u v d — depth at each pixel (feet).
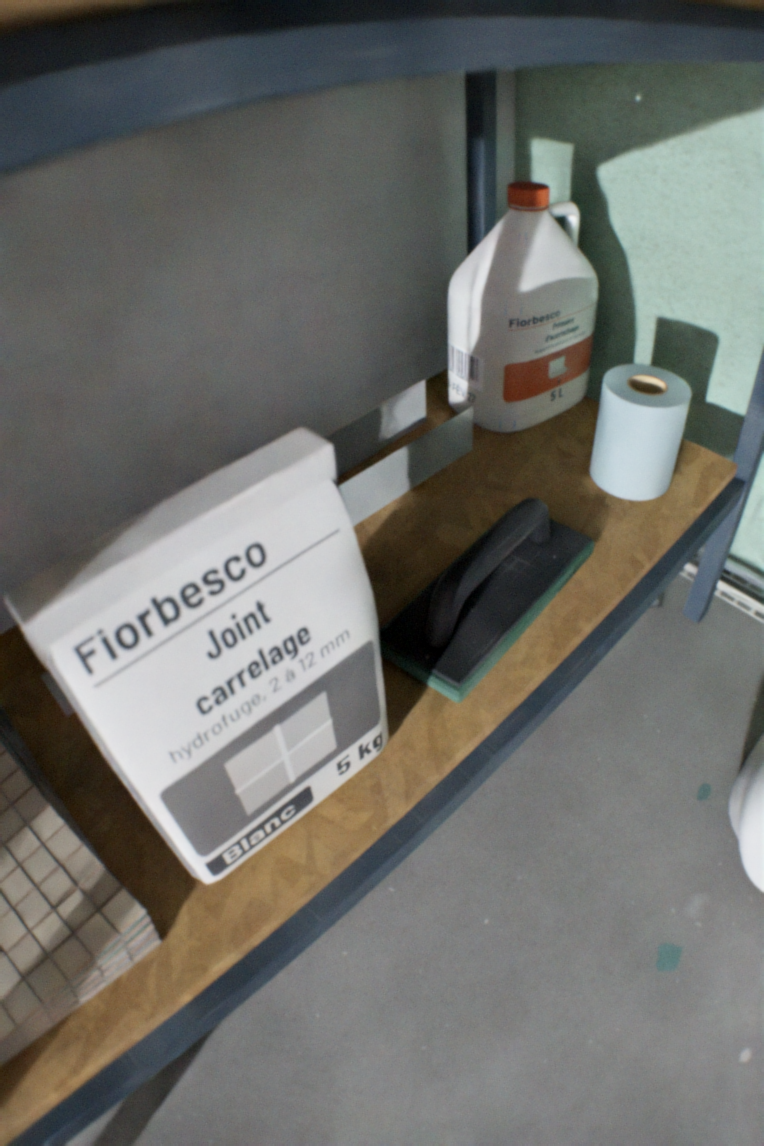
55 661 1.019
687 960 2.096
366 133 2.464
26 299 1.913
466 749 1.792
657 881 2.324
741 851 2.169
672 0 0.805
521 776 2.698
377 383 3.270
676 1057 1.863
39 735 1.875
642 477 2.360
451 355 2.742
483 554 1.922
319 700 1.414
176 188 2.070
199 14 0.428
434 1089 1.884
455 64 0.620
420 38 0.574
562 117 2.791
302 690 1.353
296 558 1.240
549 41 0.688
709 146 2.393
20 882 1.468
